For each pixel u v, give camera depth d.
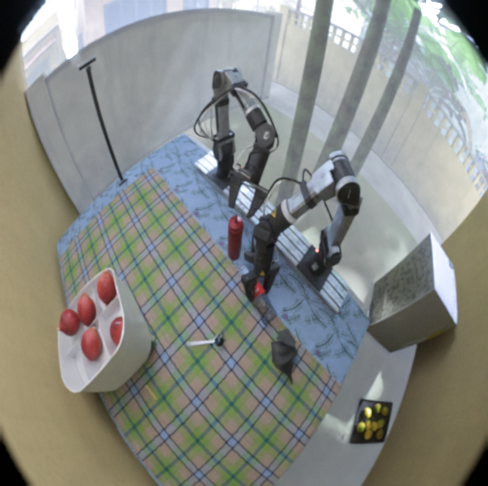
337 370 0.605
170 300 0.650
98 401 0.456
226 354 0.600
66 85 0.676
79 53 0.577
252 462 0.447
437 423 0.518
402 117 2.076
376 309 1.379
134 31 0.888
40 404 0.157
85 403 0.372
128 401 0.472
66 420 0.229
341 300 0.683
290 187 1.612
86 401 0.385
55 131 0.814
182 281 0.686
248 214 0.586
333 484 0.846
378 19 0.489
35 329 0.286
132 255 0.699
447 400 0.547
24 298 0.273
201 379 0.554
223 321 0.645
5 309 0.145
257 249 0.544
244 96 0.498
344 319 0.694
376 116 1.204
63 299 0.588
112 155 0.723
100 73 0.925
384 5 0.359
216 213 0.831
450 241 1.429
